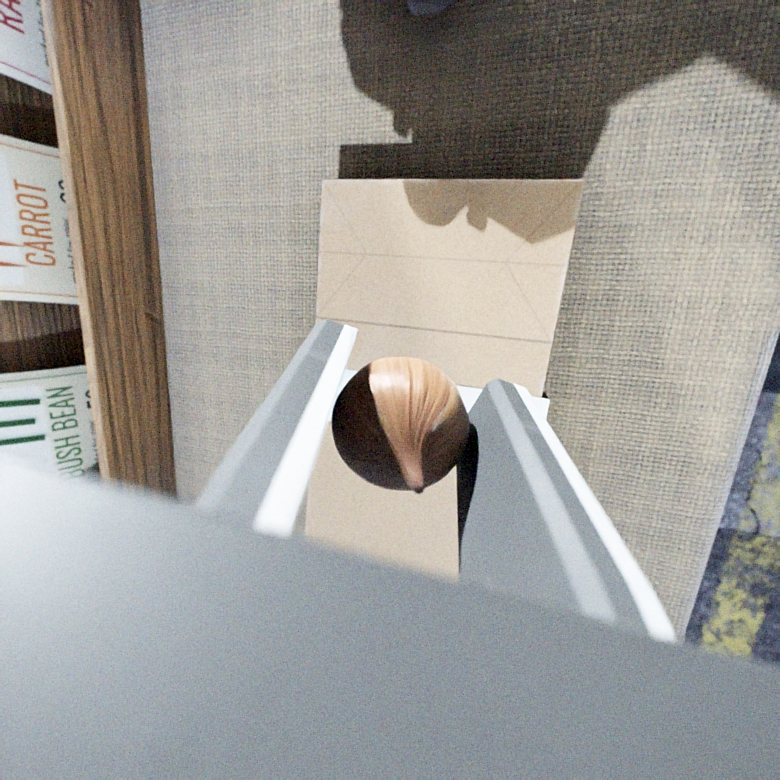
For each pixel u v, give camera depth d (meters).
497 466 0.066
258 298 0.215
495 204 0.147
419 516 0.184
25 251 0.187
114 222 0.199
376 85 0.174
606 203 0.159
